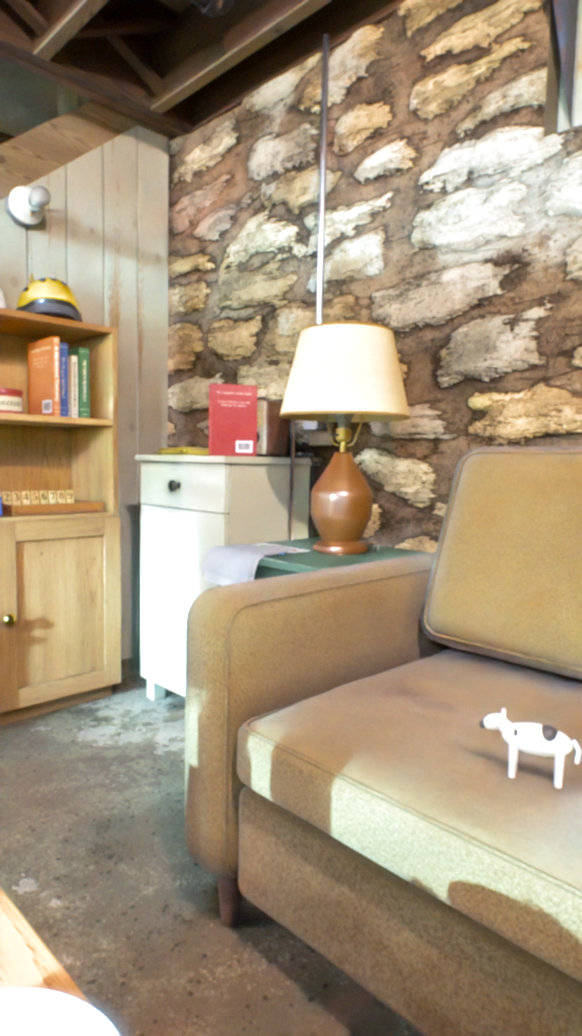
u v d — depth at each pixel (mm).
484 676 1152
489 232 1570
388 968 796
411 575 1318
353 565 1295
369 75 1818
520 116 1512
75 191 2216
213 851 1016
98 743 1793
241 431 1883
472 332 1603
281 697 1049
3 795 1509
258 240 2153
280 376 2108
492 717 788
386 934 795
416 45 1706
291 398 1529
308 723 936
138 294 2419
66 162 2203
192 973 999
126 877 1224
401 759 825
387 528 1853
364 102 1826
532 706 1025
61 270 2204
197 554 1856
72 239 2223
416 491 1755
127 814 1440
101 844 1327
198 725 1019
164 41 2177
